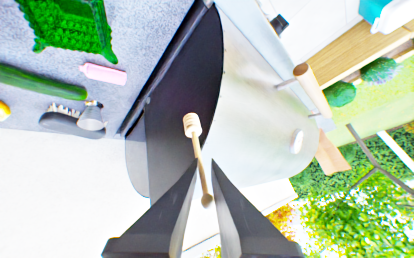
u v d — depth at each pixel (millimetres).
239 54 226
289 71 437
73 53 283
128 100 424
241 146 254
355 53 1422
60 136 480
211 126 191
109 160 541
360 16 1392
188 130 167
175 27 287
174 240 68
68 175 446
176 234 71
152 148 316
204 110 207
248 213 74
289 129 389
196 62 243
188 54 267
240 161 276
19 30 235
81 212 425
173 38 315
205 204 114
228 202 81
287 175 625
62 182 429
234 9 256
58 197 409
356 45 1427
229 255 78
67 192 426
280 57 380
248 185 435
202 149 197
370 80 1489
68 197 422
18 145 408
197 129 168
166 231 62
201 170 135
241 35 267
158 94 341
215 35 217
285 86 327
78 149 495
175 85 285
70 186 437
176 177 231
